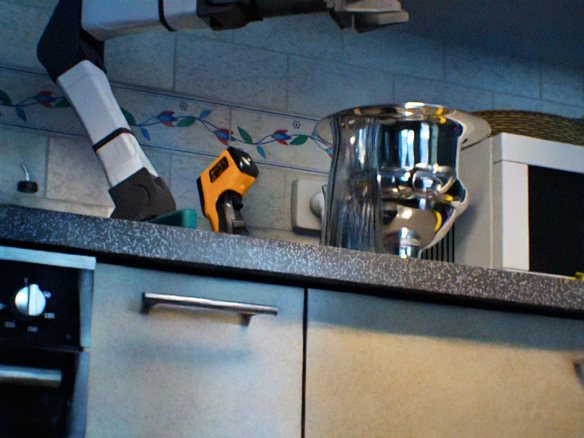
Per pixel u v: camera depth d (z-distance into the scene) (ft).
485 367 6.561
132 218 7.015
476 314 6.596
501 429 6.532
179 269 6.075
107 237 5.816
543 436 6.614
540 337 6.711
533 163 7.675
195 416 5.961
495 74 9.264
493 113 8.131
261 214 8.408
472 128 7.330
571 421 6.690
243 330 6.120
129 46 8.278
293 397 6.153
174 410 5.929
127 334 5.911
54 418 5.581
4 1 8.032
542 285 6.610
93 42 7.562
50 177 7.939
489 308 6.694
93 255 5.869
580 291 6.688
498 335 6.621
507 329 6.647
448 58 9.142
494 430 6.516
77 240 5.764
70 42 7.328
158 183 7.232
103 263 5.931
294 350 6.197
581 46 9.185
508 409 6.567
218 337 6.069
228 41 8.542
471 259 7.745
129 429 5.838
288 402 6.139
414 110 7.094
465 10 8.681
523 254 7.538
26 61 8.013
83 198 7.992
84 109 7.299
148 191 7.053
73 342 5.670
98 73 7.386
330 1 6.926
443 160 7.171
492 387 6.555
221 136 8.402
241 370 6.082
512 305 6.616
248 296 6.160
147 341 5.940
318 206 8.384
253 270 6.059
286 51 8.684
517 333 6.664
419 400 6.393
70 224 5.765
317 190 8.491
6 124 7.896
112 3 7.377
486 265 7.612
